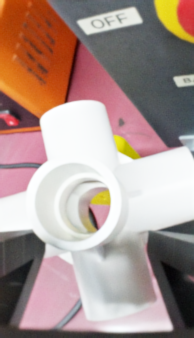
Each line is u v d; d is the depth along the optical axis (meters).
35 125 0.361
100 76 0.373
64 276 0.312
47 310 0.308
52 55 0.353
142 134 0.325
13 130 0.386
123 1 0.147
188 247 0.096
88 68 0.385
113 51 0.184
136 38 0.171
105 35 0.172
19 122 0.351
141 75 0.203
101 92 0.365
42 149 0.376
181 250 0.102
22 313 0.106
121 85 0.217
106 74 0.370
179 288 0.109
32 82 0.324
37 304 0.315
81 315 0.292
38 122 0.352
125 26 0.163
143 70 0.198
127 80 0.211
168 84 0.208
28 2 0.319
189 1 0.128
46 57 0.342
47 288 0.316
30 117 0.343
